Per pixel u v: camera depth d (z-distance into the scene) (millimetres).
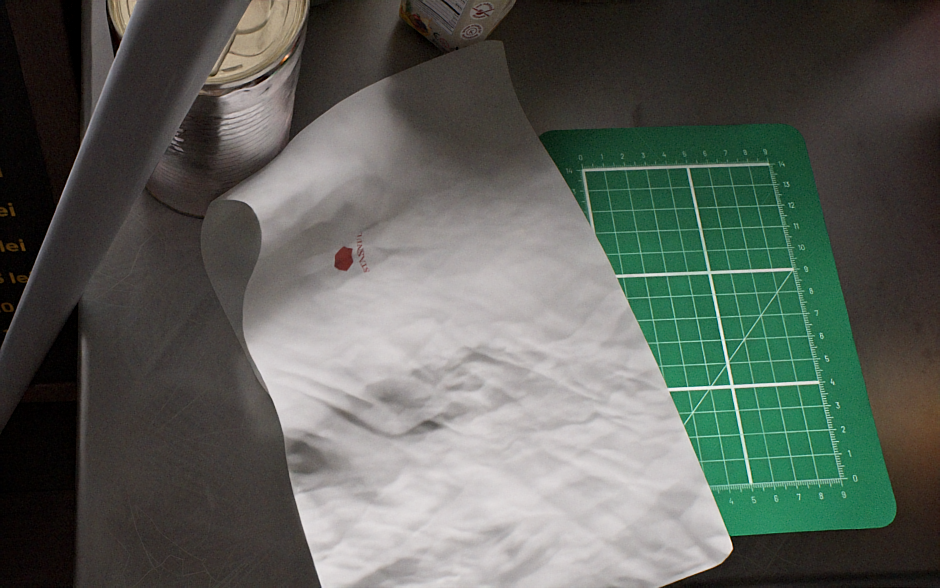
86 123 428
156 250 409
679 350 397
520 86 436
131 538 372
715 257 410
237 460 382
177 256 408
